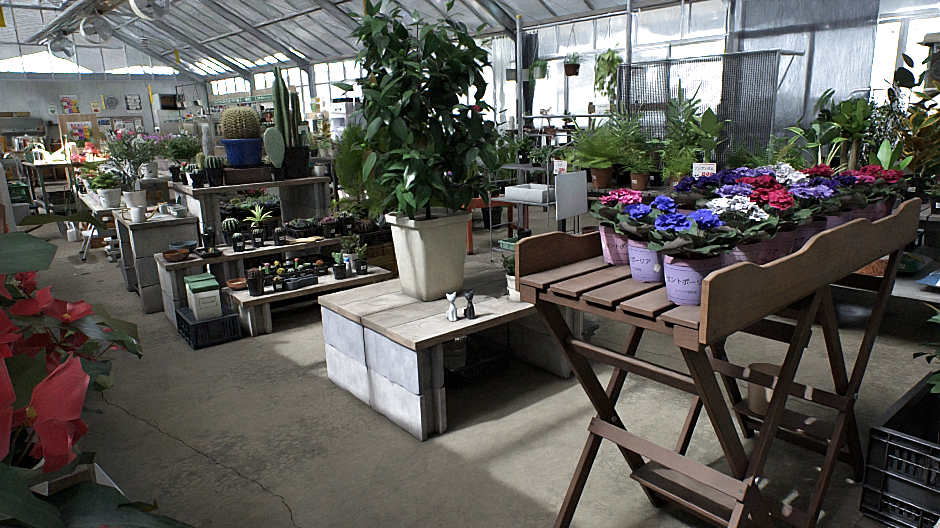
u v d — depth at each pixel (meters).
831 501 1.901
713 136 3.811
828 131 3.202
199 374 3.026
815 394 1.768
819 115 3.878
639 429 2.362
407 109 2.358
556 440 2.305
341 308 2.637
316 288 3.687
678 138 4.145
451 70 2.652
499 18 8.085
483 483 2.054
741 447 1.333
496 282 2.946
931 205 2.754
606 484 2.024
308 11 10.297
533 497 1.970
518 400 2.634
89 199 5.890
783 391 1.386
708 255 1.190
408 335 2.278
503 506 1.931
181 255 3.609
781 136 6.011
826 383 2.693
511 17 8.232
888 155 2.934
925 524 1.640
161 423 2.545
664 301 1.186
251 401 2.715
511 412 2.531
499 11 8.112
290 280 3.705
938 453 1.541
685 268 1.127
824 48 5.631
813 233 1.439
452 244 2.680
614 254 1.463
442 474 2.113
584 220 6.841
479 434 2.367
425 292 2.664
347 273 3.921
